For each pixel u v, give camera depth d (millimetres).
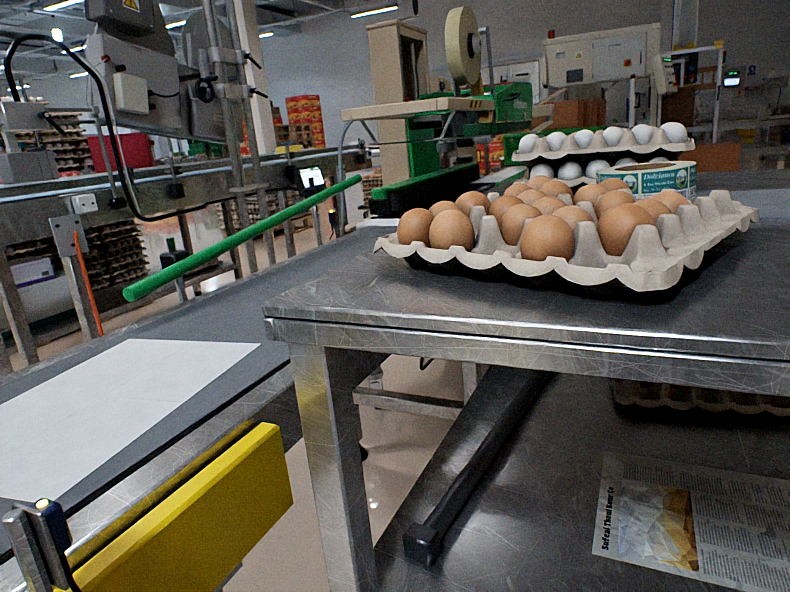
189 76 1956
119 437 521
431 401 1401
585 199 557
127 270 3345
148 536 406
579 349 340
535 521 653
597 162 874
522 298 398
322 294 457
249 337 763
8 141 1398
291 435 616
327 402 466
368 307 411
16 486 457
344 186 1470
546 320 350
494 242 472
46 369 715
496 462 775
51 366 724
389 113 1292
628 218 393
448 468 772
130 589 391
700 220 436
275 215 1196
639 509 655
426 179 1931
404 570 598
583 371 343
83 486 448
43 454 504
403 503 707
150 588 407
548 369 353
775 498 651
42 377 689
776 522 615
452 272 488
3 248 1753
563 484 714
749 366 299
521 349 357
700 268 430
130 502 426
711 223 466
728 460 729
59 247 1520
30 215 1449
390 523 673
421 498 714
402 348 399
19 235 1426
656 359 320
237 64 2027
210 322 847
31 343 1845
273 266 1207
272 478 539
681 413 852
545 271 390
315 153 2758
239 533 497
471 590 564
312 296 454
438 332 384
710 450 754
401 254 498
